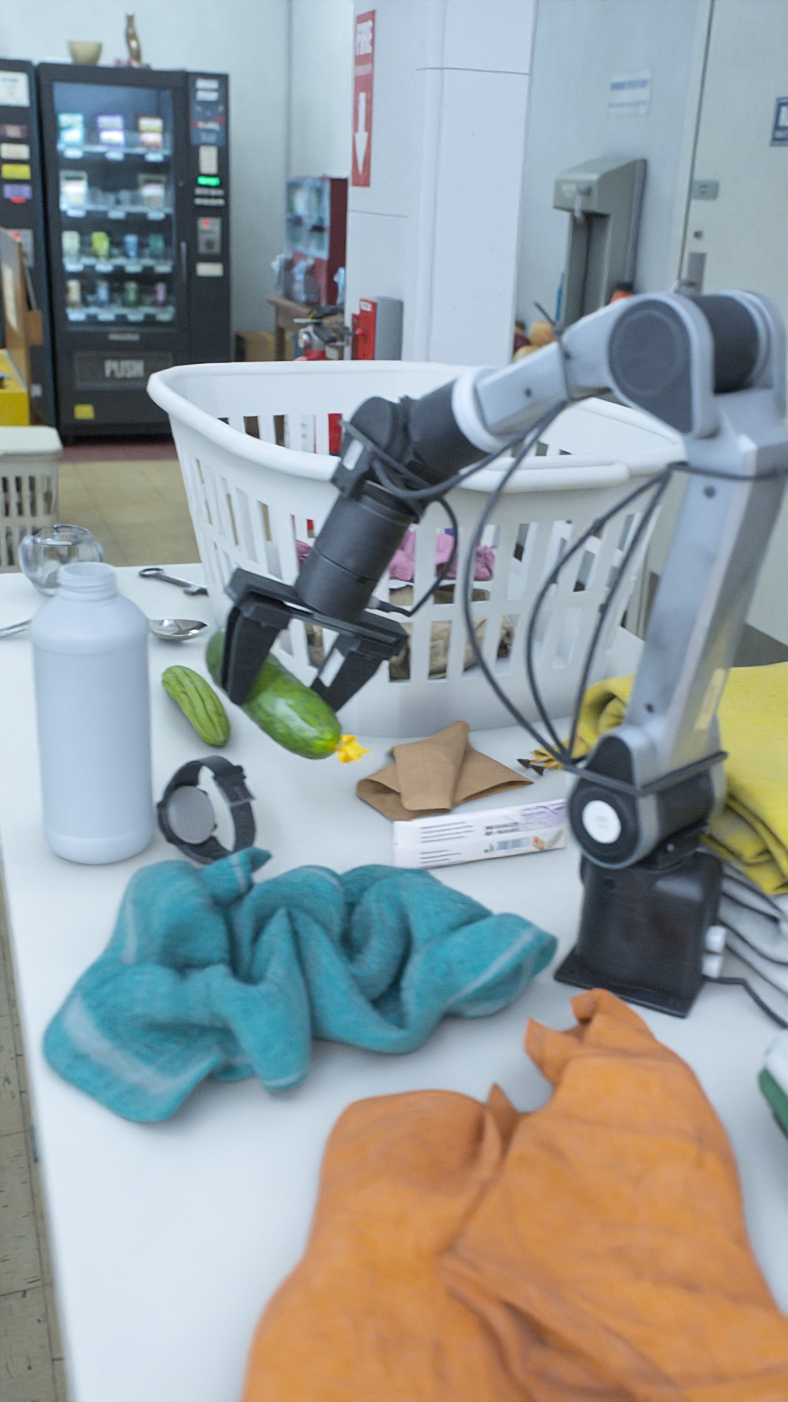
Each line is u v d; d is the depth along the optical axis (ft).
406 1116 2.233
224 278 21.926
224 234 21.671
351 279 7.470
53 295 21.195
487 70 6.078
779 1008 2.768
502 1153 2.054
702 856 2.785
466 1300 1.824
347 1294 1.810
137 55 21.672
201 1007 2.438
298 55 23.121
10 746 3.872
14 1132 6.408
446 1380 1.730
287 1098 2.438
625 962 2.777
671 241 12.201
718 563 2.400
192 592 5.308
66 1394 5.060
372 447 2.885
